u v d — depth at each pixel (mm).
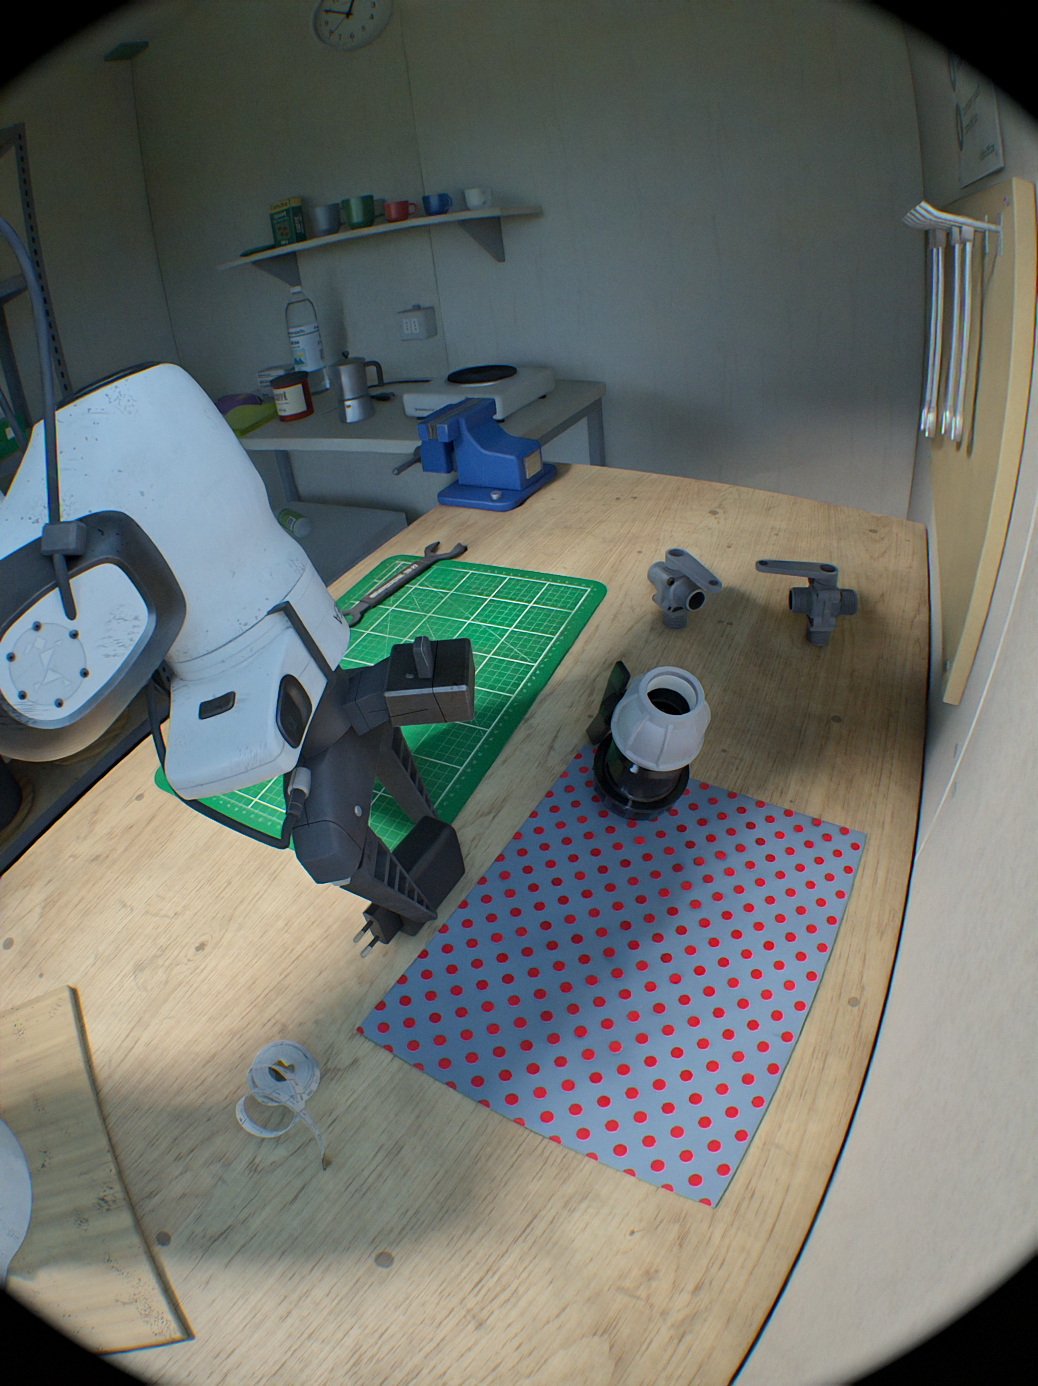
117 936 474
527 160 1271
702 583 629
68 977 441
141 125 1573
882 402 1246
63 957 456
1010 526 343
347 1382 214
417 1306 258
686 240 1244
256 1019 417
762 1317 226
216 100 1428
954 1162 152
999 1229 97
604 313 1447
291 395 1559
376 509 2046
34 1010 405
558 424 1395
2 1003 415
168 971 448
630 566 831
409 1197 315
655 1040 382
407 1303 259
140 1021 413
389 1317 252
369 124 1347
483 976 434
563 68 1073
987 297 343
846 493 1415
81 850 550
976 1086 170
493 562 873
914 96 768
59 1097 348
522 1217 301
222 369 2119
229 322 1976
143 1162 324
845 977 392
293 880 513
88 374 1877
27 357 1647
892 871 450
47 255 1550
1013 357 284
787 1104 332
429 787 576
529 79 1122
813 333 1237
